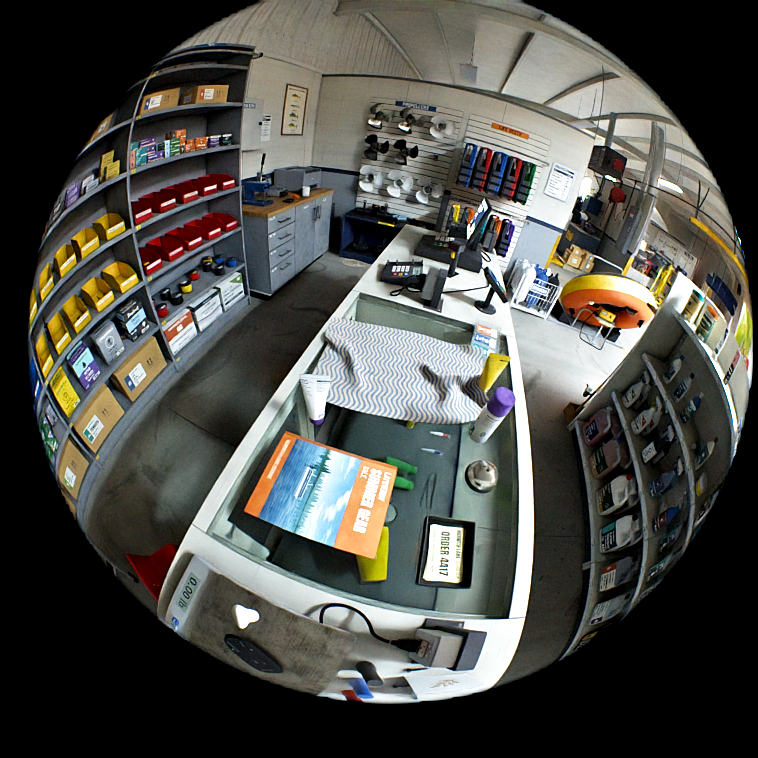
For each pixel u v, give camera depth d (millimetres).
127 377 1255
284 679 129
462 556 454
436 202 3264
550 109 5795
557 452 1773
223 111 1398
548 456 1740
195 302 1842
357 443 1262
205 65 797
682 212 7848
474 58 3873
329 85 2569
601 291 2491
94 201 826
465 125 2608
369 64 3334
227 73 1131
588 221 5883
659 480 925
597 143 8275
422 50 3909
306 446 603
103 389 1056
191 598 241
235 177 1738
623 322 2899
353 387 763
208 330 1989
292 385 735
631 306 2355
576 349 2908
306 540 878
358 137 2971
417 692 133
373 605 369
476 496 1469
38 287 441
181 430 1417
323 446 612
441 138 2695
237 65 1046
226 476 503
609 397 1678
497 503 1442
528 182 2436
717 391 749
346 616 338
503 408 591
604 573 868
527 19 1188
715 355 734
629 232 3952
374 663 254
